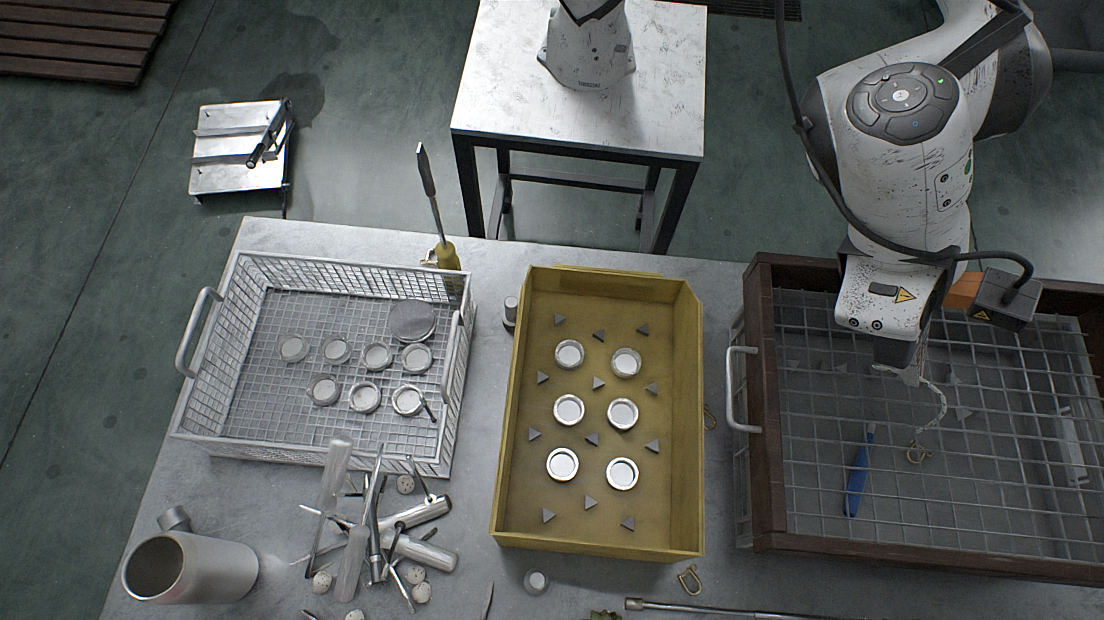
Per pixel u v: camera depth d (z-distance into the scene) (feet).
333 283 2.847
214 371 2.753
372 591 2.401
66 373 5.601
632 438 2.666
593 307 2.922
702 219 6.483
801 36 7.648
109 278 6.009
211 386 2.536
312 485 2.561
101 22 7.220
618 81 3.808
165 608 2.357
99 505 5.138
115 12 7.311
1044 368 2.636
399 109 6.989
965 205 1.593
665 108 3.728
